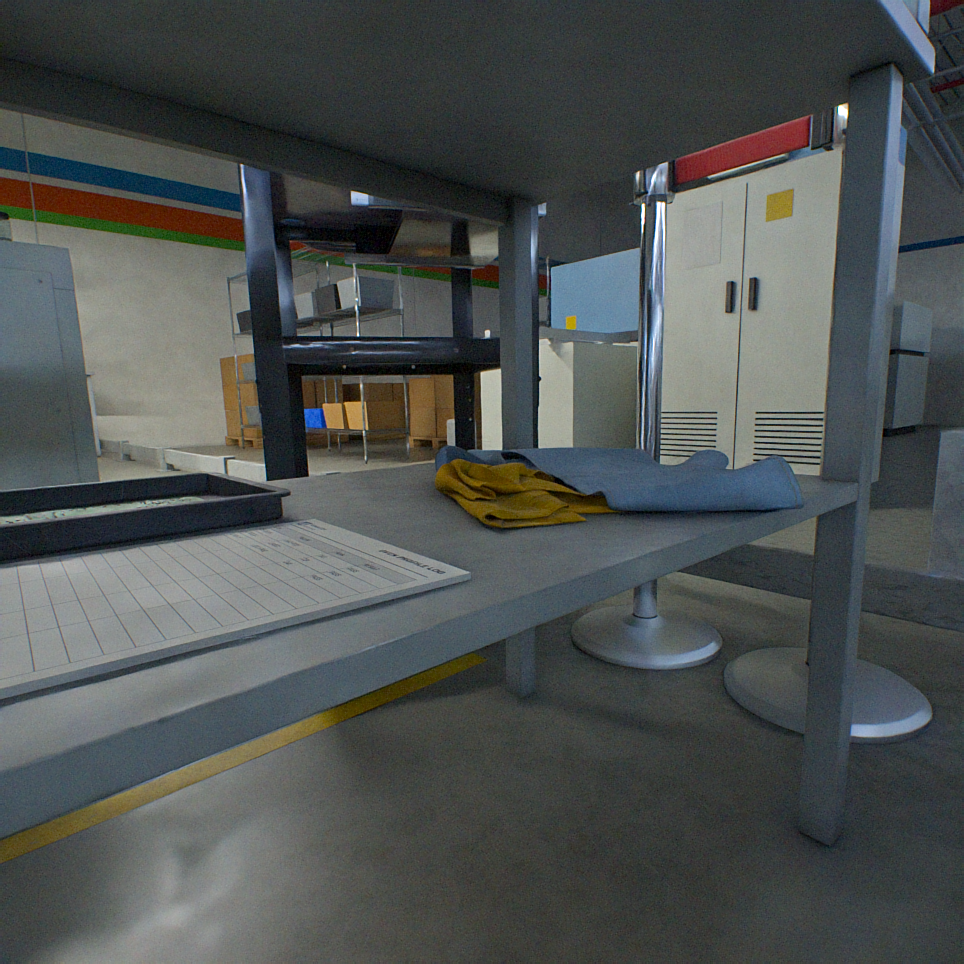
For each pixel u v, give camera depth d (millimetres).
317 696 236
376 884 696
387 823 794
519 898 672
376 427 5092
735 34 545
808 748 740
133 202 7026
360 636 262
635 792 845
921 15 577
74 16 496
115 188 6894
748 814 797
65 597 312
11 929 642
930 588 1222
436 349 1239
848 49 572
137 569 362
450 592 318
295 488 711
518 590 319
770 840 750
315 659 240
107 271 6928
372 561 367
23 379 1581
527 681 1117
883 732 952
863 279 634
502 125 718
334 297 5135
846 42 560
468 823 791
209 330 7729
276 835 778
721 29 537
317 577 337
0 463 1567
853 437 660
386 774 897
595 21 522
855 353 648
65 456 1660
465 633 286
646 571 389
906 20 549
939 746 938
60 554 419
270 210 1120
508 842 756
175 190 7305
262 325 1147
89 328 6870
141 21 507
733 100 670
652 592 1337
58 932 639
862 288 636
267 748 971
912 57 586
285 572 348
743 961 591
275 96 640
